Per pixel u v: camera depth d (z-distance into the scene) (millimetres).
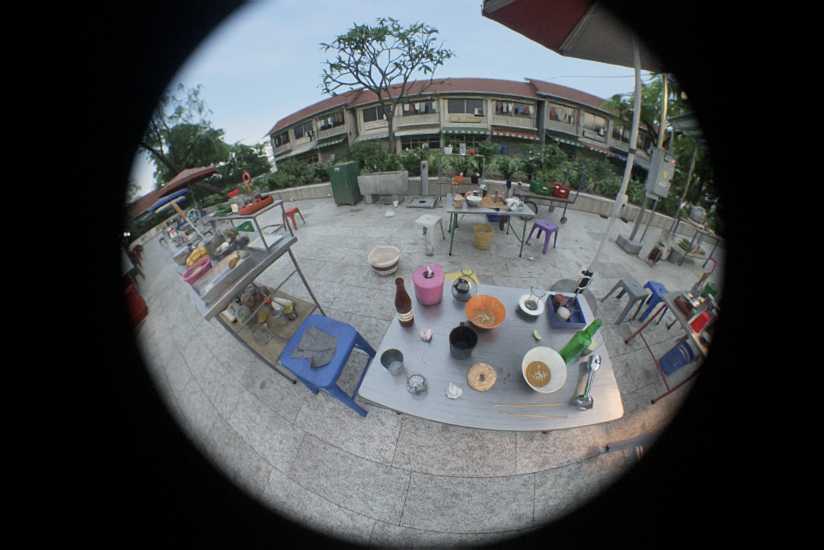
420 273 722
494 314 640
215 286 406
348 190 3386
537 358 454
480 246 2014
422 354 543
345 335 683
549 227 1774
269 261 656
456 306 714
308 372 519
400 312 586
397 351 485
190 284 406
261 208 621
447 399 409
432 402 404
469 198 1783
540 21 561
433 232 1931
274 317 820
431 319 666
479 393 414
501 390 411
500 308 626
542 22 565
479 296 673
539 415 315
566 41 681
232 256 602
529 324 598
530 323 601
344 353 611
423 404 400
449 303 730
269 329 768
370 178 3220
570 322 531
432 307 717
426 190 3510
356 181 3521
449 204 1772
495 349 534
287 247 761
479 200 1670
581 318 550
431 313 691
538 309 627
